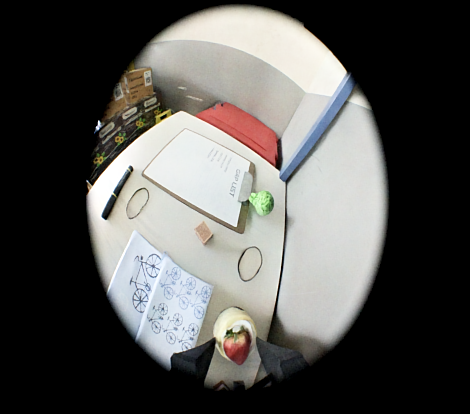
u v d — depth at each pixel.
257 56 0.427
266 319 0.152
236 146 0.368
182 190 0.210
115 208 0.124
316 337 0.066
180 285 0.124
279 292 0.190
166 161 0.224
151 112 0.714
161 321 0.086
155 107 0.731
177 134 0.284
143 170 0.187
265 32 0.298
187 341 0.085
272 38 0.313
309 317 0.096
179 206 0.197
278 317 0.151
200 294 0.130
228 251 0.196
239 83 0.597
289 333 0.107
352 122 0.114
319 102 0.277
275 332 0.132
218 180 0.259
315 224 0.177
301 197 0.263
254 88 0.590
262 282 0.189
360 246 0.069
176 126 0.306
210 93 0.707
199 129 0.341
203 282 0.141
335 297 0.076
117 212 0.124
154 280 0.114
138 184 0.172
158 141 0.247
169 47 0.415
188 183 0.223
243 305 0.156
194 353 0.050
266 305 0.167
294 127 0.510
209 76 0.604
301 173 0.303
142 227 0.144
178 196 0.202
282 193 0.346
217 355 0.095
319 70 0.309
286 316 0.136
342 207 0.121
